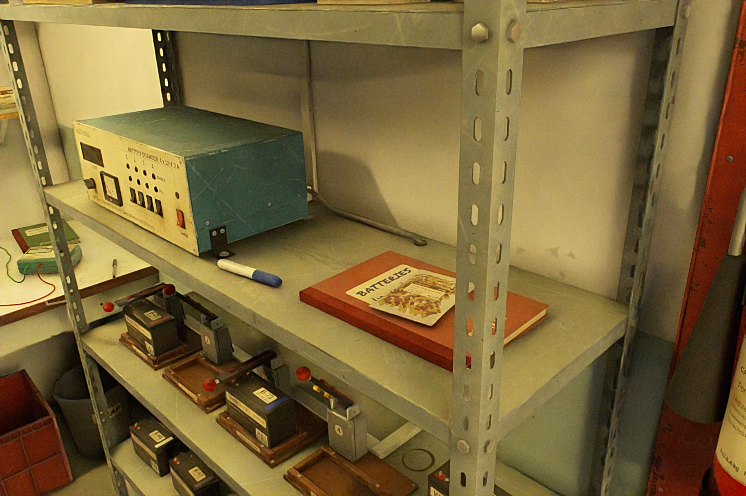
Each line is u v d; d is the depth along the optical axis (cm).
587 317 85.3
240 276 99.8
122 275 204.3
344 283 93.1
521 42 49.5
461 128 52.4
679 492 92.1
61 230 154.0
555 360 75.8
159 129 117.9
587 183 89.1
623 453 98.7
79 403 229.3
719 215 76.4
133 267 210.1
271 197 113.2
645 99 79.7
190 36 153.4
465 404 62.5
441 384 71.8
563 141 89.8
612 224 88.2
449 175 107.1
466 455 64.7
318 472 114.3
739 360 70.1
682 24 71.5
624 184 85.2
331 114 124.4
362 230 117.3
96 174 127.5
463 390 62.1
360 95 116.8
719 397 74.0
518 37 48.2
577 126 87.5
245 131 114.8
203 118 127.7
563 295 91.4
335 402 116.2
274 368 128.7
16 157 239.8
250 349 155.4
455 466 66.6
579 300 89.8
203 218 104.1
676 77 74.5
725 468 73.1
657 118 78.0
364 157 121.2
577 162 89.2
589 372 98.6
